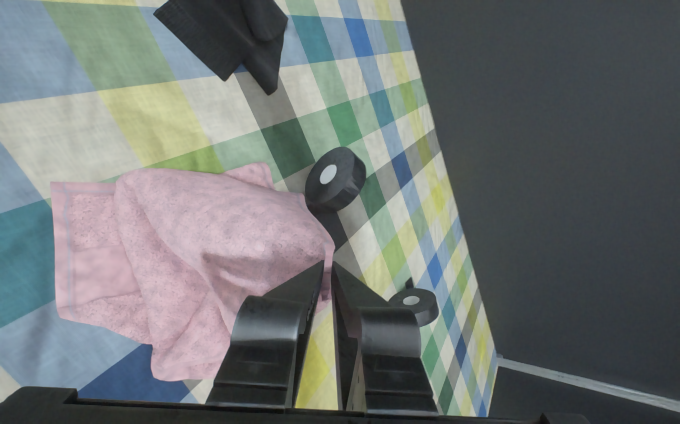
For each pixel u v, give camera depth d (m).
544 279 0.756
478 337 0.843
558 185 0.636
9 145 0.183
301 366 0.112
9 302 0.177
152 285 0.216
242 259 0.182
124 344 0.218
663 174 0.531
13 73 0.187
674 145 0.505
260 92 0.333
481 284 0.878
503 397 0.874
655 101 0.493
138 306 0.218
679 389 0.691
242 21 0.318
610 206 0.600
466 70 0.634
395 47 0.604
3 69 0.184
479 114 0.660
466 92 0.654
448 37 0.624
